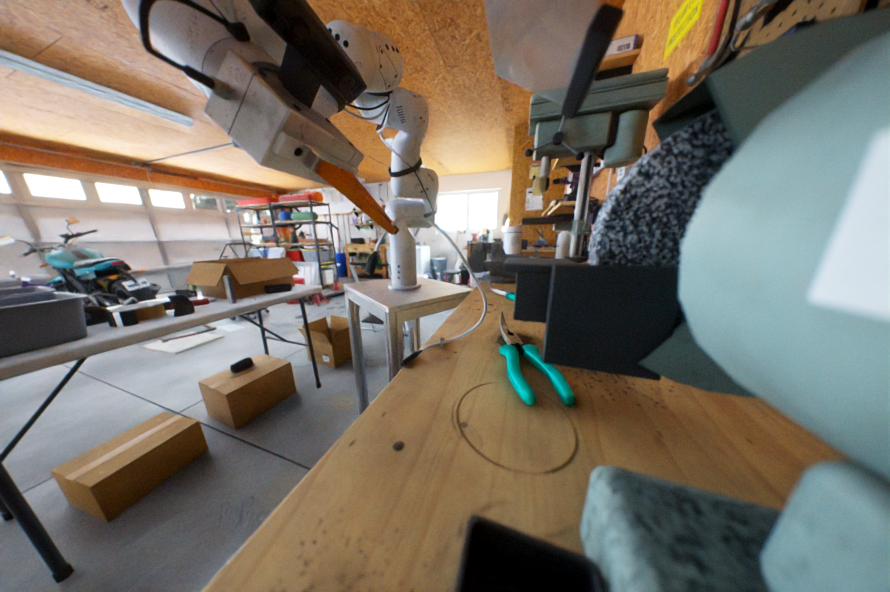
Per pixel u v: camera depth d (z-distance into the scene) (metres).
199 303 1.050
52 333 0.683
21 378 1.772
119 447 0.973
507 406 0.209
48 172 3.346
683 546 0.076
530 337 0.350
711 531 0.080
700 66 0.604
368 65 0.377
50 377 1.782
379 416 0.198
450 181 5.181
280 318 3.060
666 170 0.131
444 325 0.402
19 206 3.172
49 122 2.698
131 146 3.409
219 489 0.973
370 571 0.106
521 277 0.166
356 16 1.442
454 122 2.782
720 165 0.123
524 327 0.390
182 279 4.801
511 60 1.814
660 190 0.134
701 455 0.161
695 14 0.738
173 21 0.192
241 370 1.418
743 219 0.063
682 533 0.080
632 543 0.079
